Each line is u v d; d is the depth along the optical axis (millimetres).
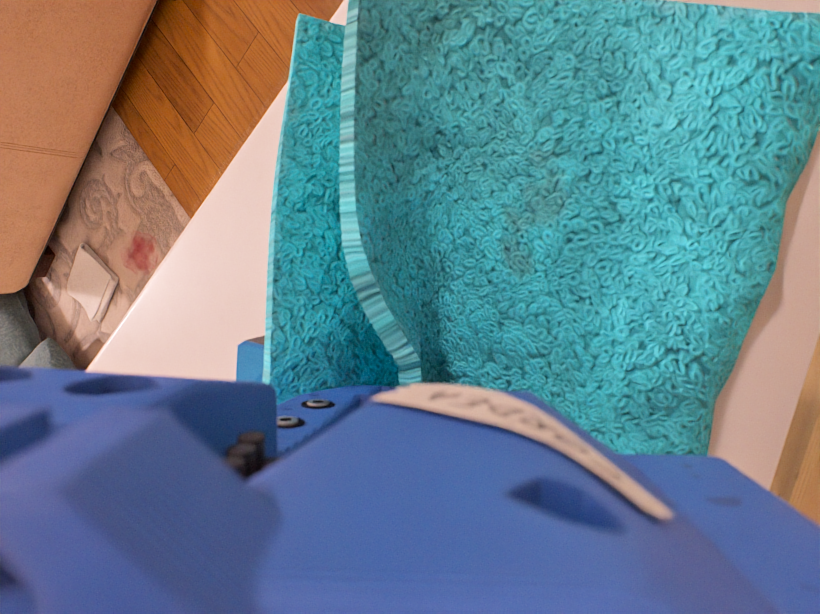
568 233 95
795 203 86
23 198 1117
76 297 1306
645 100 87
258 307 142
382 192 95
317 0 916
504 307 102
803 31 77
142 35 1051
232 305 146
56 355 1246
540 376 101
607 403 96
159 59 1106
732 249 84
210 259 148
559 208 95
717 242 85
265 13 969
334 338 103
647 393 92
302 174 101
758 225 82
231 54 1017
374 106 92
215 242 146
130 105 1164
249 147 136
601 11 88
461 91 97
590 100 91
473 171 101
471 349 106
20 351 1287
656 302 90
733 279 84
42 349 1247
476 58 96
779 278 88
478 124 99
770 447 92
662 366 91
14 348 1284
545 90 94
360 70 89
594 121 91
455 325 107
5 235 1155
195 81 1068
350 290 106
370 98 91
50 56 942
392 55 92
